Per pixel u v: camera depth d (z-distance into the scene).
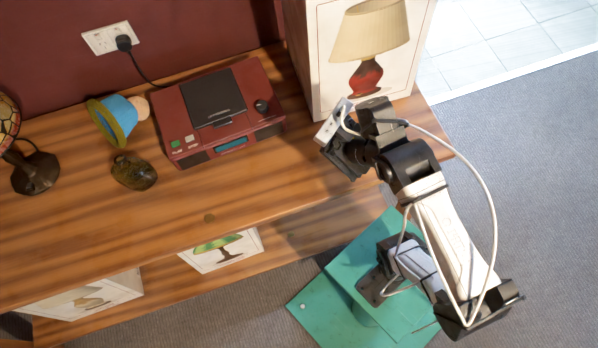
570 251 1.685
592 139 1.890
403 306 0.966
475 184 1.830
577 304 1.600
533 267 1.667
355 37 0.871
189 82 1.074
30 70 1.061
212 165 1.077
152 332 1.641
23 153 1.124
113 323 1.479
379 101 0.674
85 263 0.985
